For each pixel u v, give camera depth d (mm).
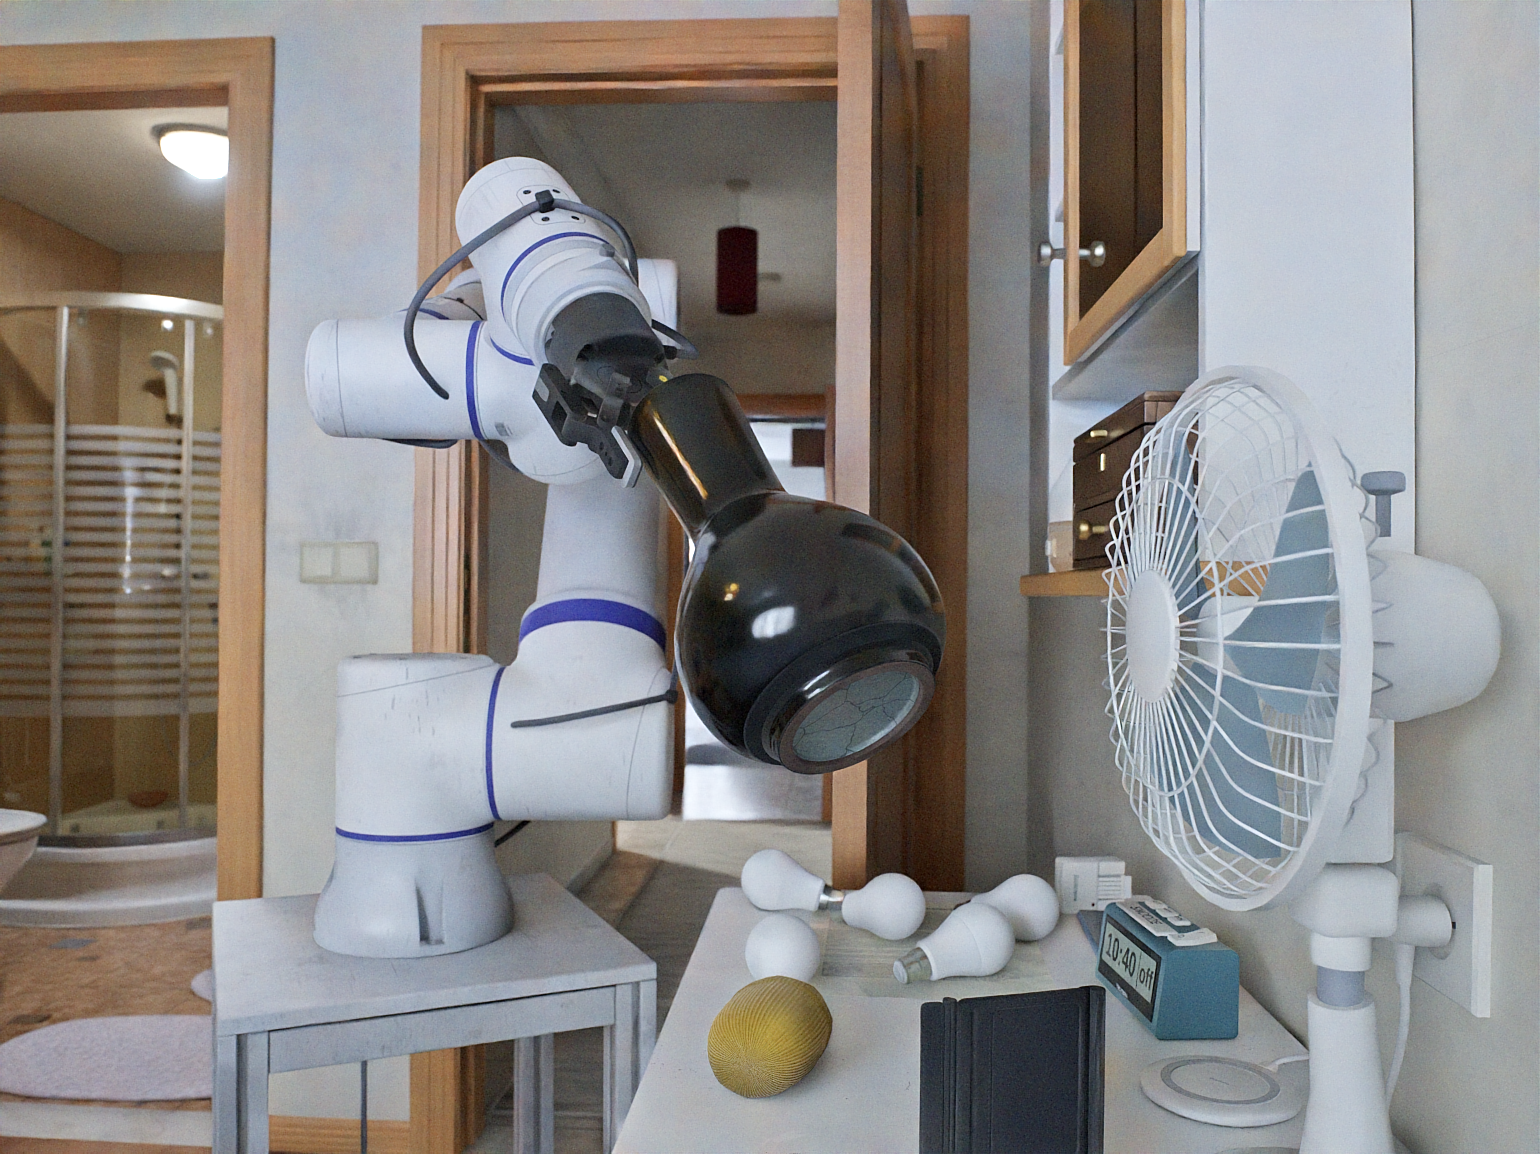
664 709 1183
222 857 2281
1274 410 720
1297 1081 778
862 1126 711
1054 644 1943
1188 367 1070
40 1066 2629
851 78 1387
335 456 2288
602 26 2249
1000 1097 651
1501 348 628
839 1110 733
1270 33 722
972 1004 646
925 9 2236
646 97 2353
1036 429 2137
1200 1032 849
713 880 4463
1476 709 651
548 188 914
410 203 2285
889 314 1743
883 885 1087
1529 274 601
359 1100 2275
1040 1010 657
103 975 3282
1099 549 869
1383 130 718
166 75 2300
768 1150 679
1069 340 1054
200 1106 2457
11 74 2314
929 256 2220
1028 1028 655
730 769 7319
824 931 1125
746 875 1189
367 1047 1023
